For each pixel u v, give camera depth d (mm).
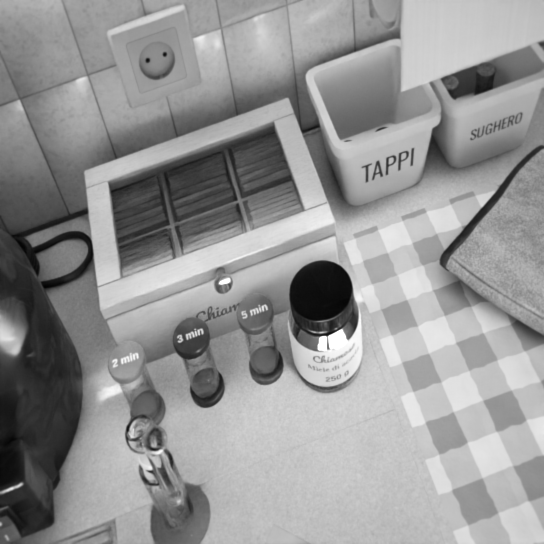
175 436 691
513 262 690
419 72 674
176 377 726
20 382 594
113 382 735
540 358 673
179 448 684
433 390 673
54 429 650
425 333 707
